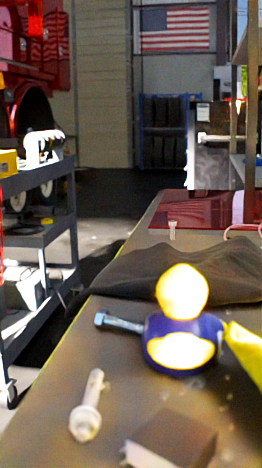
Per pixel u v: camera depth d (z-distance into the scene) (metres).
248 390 0.303
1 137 4.215
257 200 0.943
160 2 8.371
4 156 1.520
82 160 9.468
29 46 4.396
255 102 1.174
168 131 8.986
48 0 4.831
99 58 8.810
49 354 1.945
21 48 4.200
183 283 0.323
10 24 4.094
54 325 2.232
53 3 5.002
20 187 1.591
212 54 8.402
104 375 0.328
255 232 0.705
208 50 8.476
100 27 8.600
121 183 7.111
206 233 0.719
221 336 0.340
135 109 8.981
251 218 0.776
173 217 0.794
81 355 0.358
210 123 2.480
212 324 0.338
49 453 0.244
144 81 8.790
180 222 0.756
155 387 0.312
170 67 8.620
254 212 0.824
